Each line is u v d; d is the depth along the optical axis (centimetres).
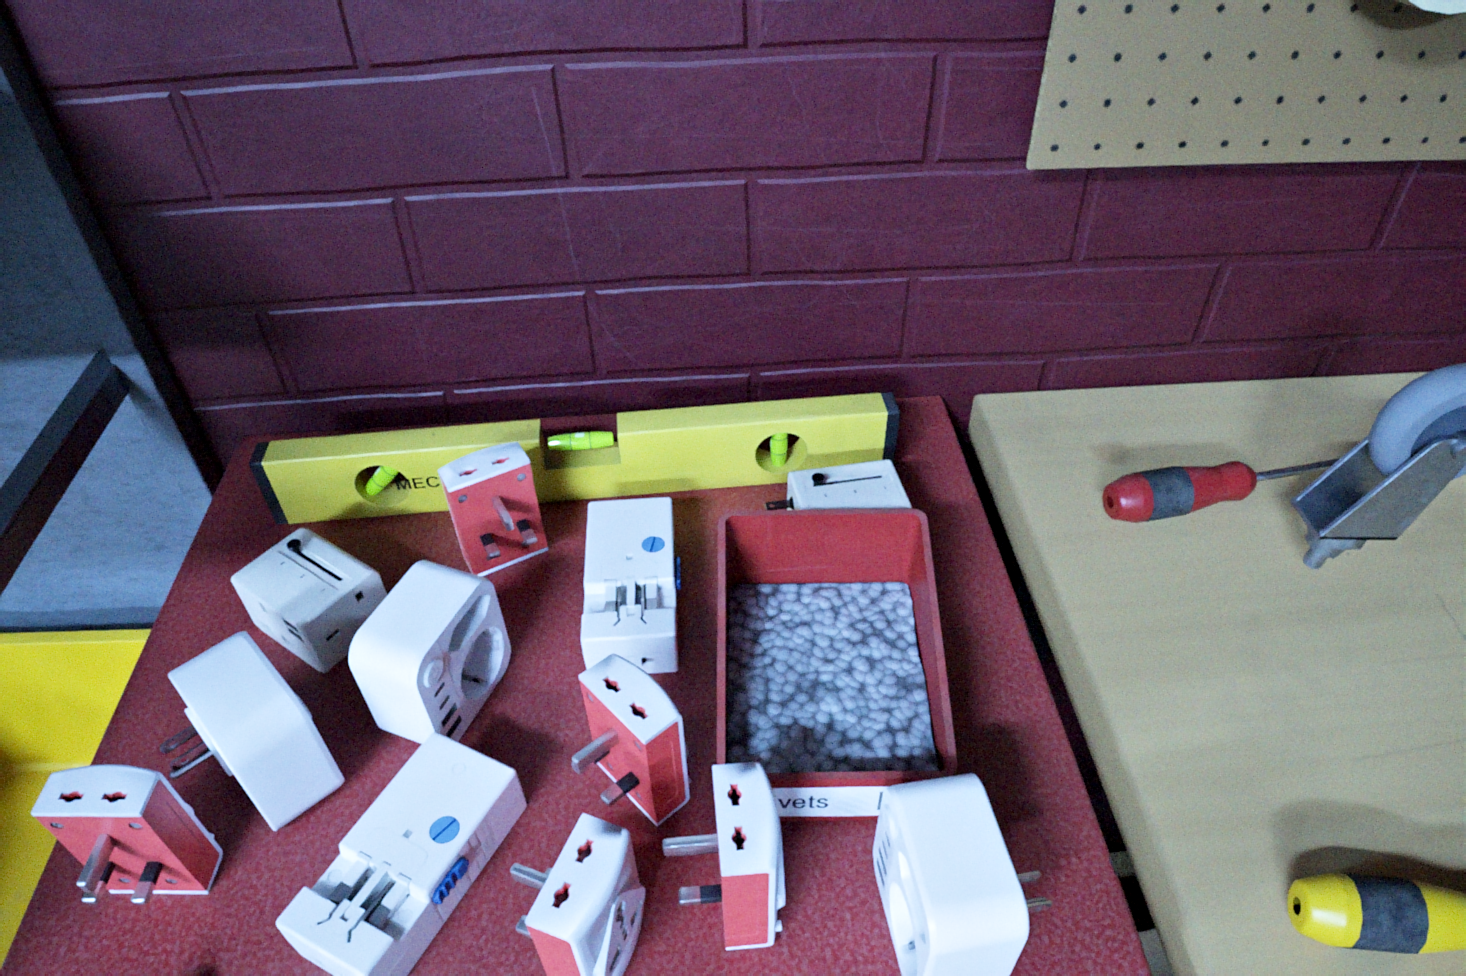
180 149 54.1
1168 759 47.8
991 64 54.3
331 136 54.3
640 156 56.6
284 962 41.1
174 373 64.2
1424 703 49.8
